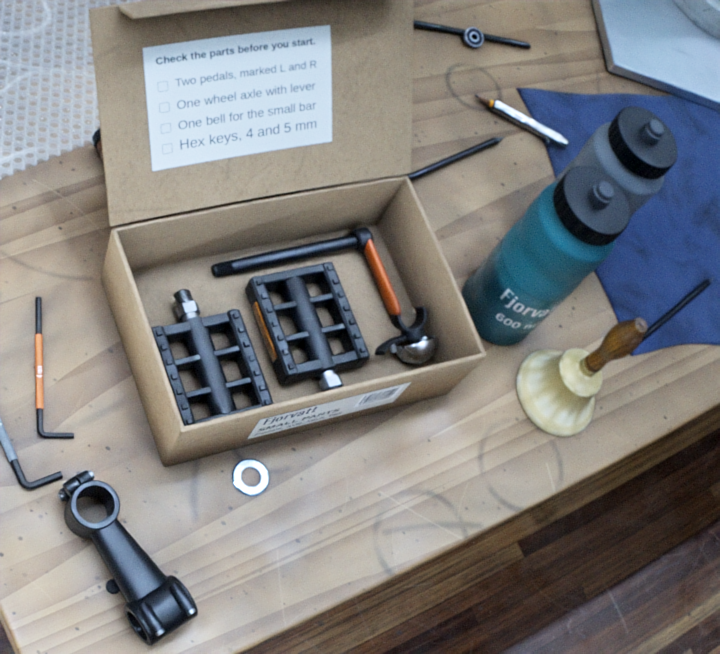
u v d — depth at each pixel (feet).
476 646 5.771
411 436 2.978
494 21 3.446
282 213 2.904
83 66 3.206
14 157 3.096
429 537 2.906
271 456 2.924
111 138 2.581
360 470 2.937
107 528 2.707
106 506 2.821
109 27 2.398
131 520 2.845
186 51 2.485
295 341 2.943
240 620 2.802
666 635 5.892
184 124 2.608
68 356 2.946
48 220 3.049
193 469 2.895
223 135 2.654
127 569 2.686
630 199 2.660
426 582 5.839
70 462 2.870
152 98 2.541
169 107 2.568
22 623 2.751
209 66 2.525
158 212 2.745
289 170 2.768
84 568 2.801
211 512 2.869
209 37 2.477
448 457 2.972
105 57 2.444
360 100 2.689
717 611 5.965
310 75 2.607
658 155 2.530
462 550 5.906
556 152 3.303
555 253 2.569
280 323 3.011
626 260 3.220
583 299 3.161
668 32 3.487
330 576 2.853
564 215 2.478
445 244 3.156
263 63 2.555
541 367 2.997
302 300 2.952
